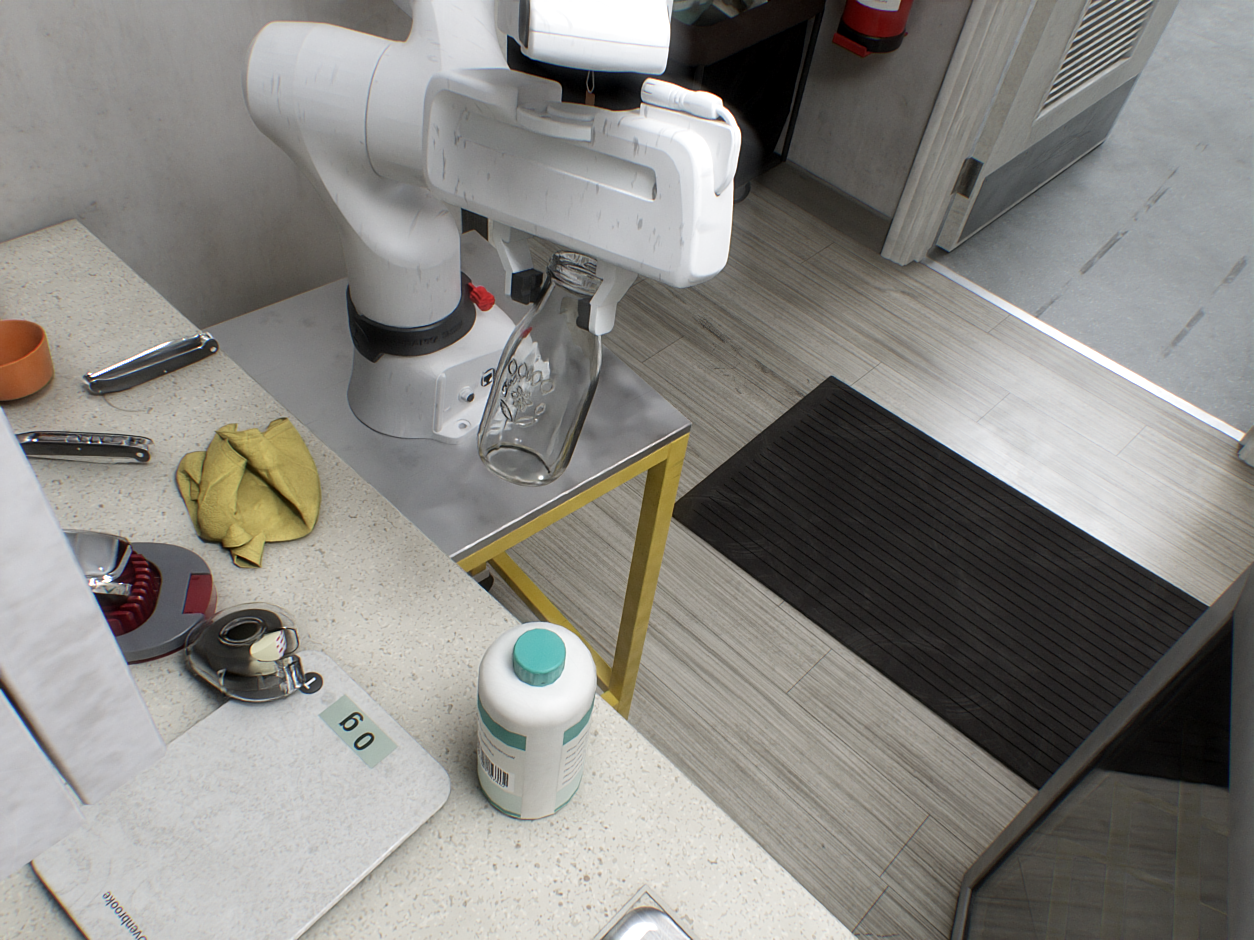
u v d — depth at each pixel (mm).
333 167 909
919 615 2050
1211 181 3239
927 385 2506
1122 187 3174
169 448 937
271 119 894
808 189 2910
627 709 1669
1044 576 2146
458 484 1086
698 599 2022
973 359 2587
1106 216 3063
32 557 173
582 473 1114
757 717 1867
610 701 1623
